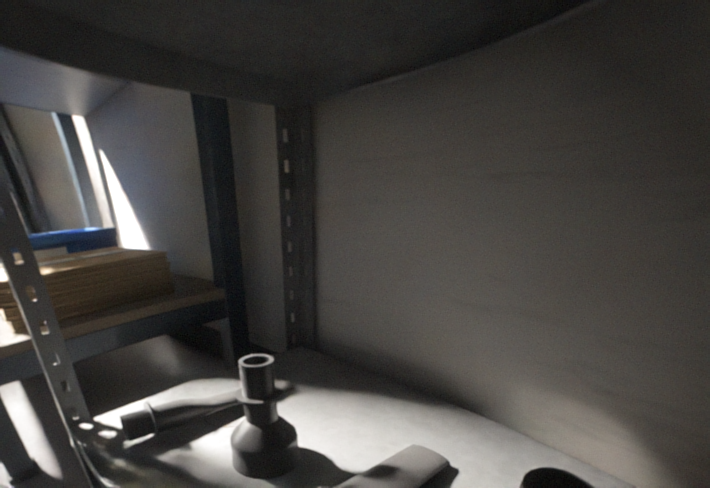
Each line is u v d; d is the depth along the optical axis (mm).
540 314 404
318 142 507
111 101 872
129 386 900
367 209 504
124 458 441
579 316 374
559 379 420
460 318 482
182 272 971
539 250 374
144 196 953
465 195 402
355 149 472
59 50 334
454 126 376
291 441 403
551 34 300
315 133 503
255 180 632
